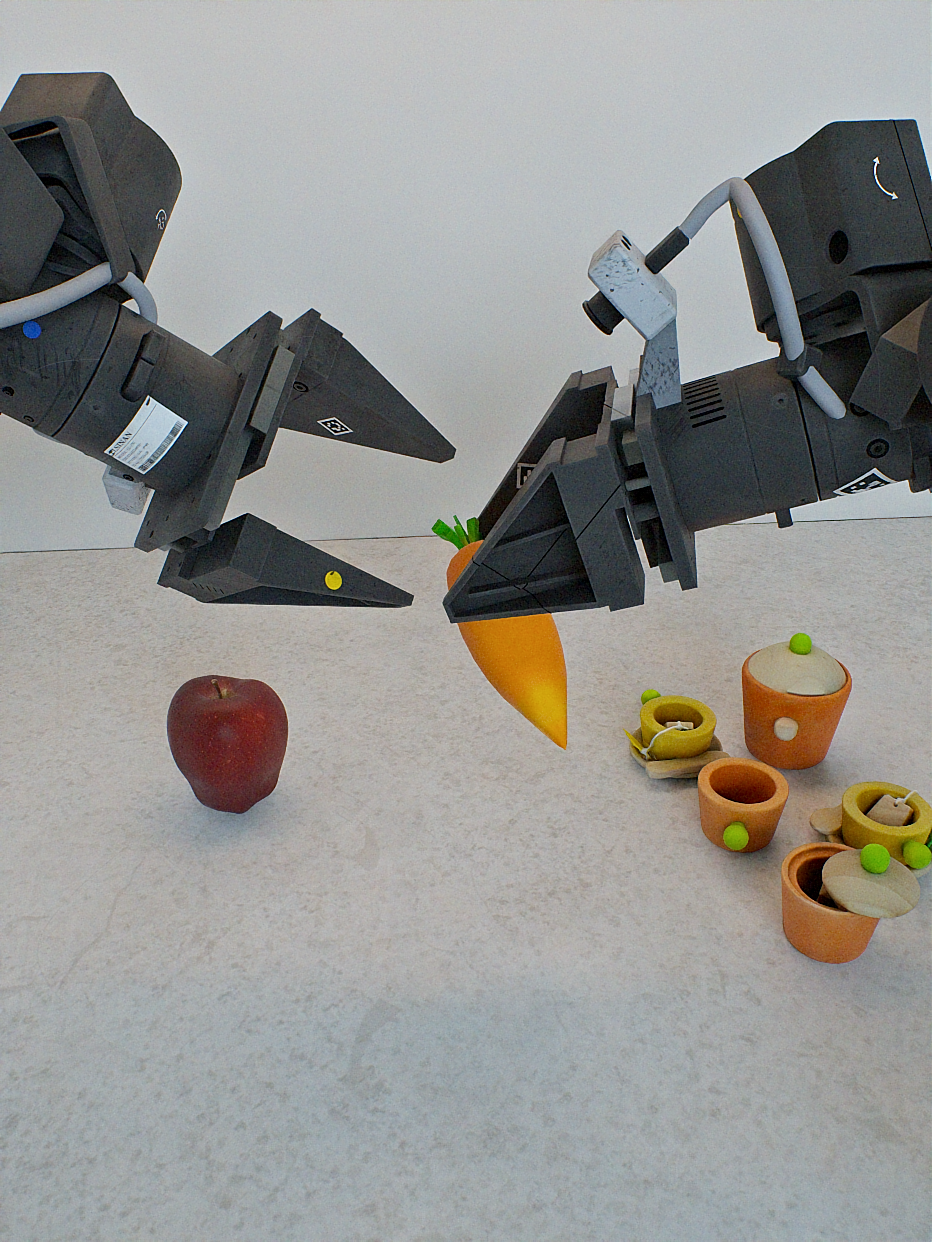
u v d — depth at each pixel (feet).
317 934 1.884
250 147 2.919
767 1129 1.522
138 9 2.738
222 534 1.396
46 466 3.325
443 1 2.782
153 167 1.354
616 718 2.514
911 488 1.334
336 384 1.467
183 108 2.859
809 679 2.194
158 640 2.896
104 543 3.469
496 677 1.418
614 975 1.789
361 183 2.987
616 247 1.215
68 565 3.360
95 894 1.984
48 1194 1.444
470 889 1.985
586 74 2.893
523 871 2.029
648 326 1.254
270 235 3.037
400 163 2.969
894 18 2.881
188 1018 1.716
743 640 2.858
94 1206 1.427
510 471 1.572
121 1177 1.465
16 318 1.056
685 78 2.916
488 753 2.389
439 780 2.298
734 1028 1.686
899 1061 1.625
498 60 2.860
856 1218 1.400
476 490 3.477
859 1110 1.548
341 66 2.838
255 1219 1.409
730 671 2.708
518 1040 1.670
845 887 1.733
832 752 2.376
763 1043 1.659
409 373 3.267
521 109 2.924
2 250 1.086
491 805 2.216
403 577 3.249
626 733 2.319
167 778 2.316
